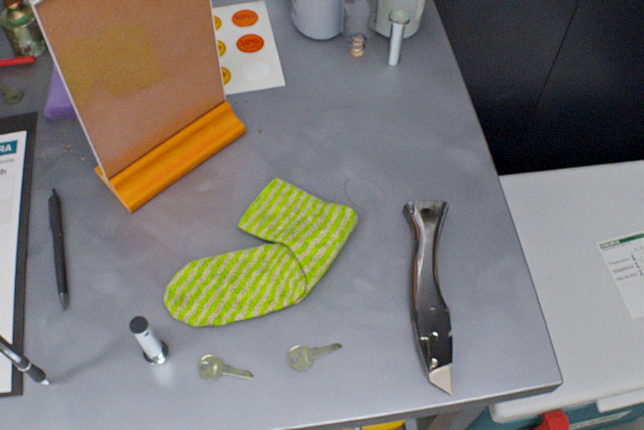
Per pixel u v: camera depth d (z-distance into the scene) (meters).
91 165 0.661
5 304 0.571
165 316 0.576
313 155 0.673
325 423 0.530
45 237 0.614
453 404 0.541
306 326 0.575
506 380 0.552
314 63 0.742
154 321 0.573
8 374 0.536
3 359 0.543
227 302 0.576
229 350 0.561
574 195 1.105
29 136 0.676
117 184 0.621
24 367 0.483
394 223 0.633
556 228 1.069
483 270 0.608
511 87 1.075
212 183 0.652
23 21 0.704
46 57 0.743
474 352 0.565
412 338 0.571
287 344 0.566
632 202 1.101
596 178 1.126
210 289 0.582
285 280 0.588
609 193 1.110
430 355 0.545
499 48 0.987
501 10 0.917
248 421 0.529
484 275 0.605
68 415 0.524
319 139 0.684
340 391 0.545
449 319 0.562
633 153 1.320
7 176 0.646
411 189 0.654
